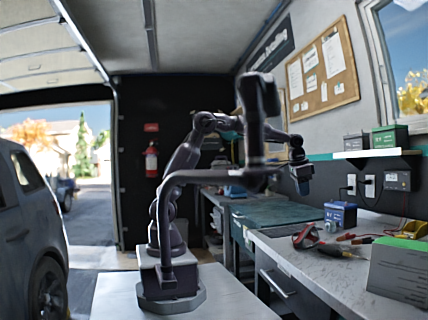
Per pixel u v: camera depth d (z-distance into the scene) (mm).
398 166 949
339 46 1283
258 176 354
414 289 362
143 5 1764
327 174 1539
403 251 402
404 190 866
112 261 2906
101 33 2175
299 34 1749
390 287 416
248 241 1304
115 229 3337
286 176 2148
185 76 3558
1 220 973
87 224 4863
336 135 1430
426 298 330
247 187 352
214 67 3391
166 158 3486
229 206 1883
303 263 708
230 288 854
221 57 3048
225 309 706
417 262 368
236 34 2439
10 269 926
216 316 666
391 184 943
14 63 1937
